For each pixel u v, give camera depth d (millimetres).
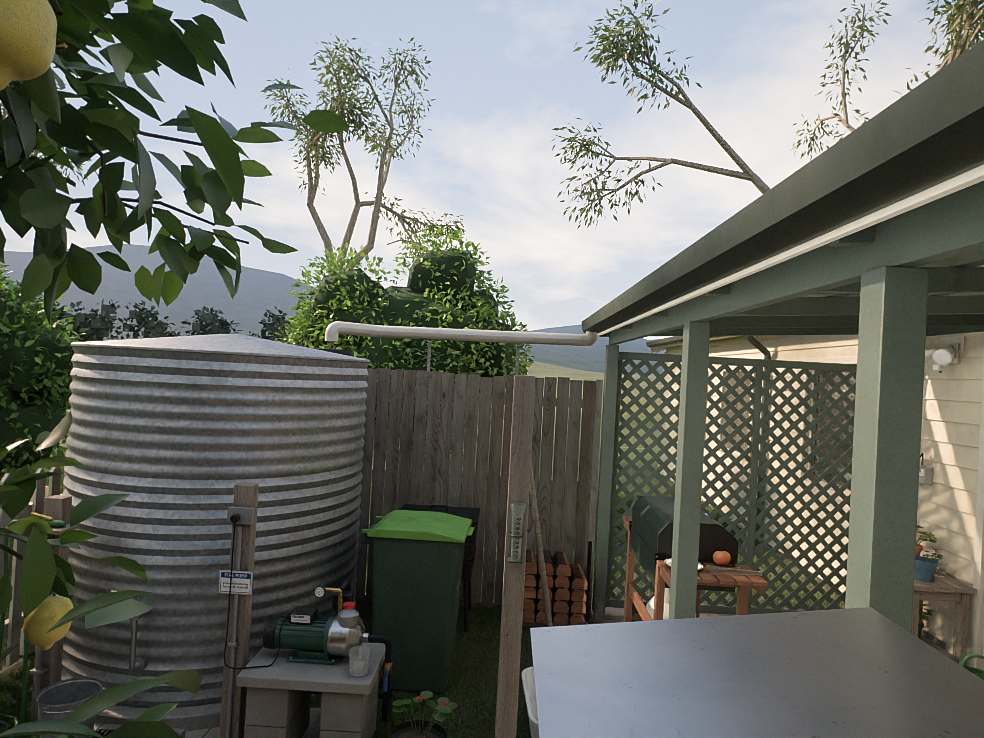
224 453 3183
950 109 812
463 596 4870
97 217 951
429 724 2802
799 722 753
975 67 762
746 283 2052
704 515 3668
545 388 4879
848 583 1319
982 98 759
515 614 2642
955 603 4089
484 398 4885
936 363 4383
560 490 4869
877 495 1245
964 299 3056
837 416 4857
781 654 926
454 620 3683
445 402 4891
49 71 586
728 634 1005
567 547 4864
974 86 768
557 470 4871
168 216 1130
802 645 950
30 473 1087
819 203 1177
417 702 2842
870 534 1251
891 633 970
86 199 1075
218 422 3173
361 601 4861
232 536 2931
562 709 817
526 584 4493
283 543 3345
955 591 4005
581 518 4863
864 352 1307
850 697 799
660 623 1065
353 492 3867
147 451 3121
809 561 4848
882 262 1298
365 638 2974
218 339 3577
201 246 1009
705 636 1003
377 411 4899
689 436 2604
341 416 3661
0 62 442
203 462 3148
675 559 2623
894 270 1249
